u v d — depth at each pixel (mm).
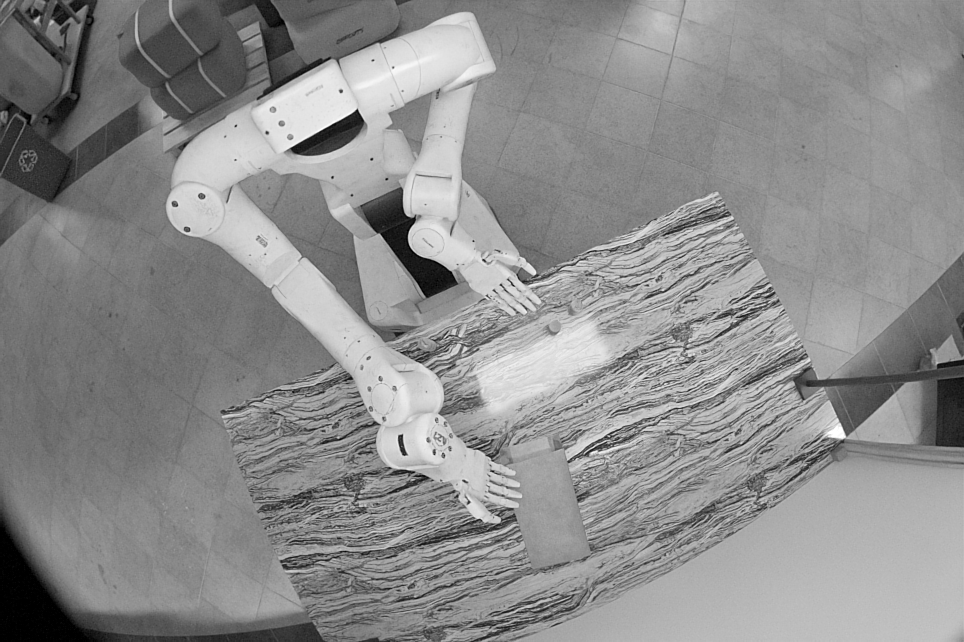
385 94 600
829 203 1996
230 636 1261
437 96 872
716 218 1090
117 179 1990
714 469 896
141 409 1603
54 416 1523
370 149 713
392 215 1005
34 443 1441
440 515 860
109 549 1317
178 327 1746
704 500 873
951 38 2490
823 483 825
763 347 986
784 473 887
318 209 1946
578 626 739
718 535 844
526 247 1905
